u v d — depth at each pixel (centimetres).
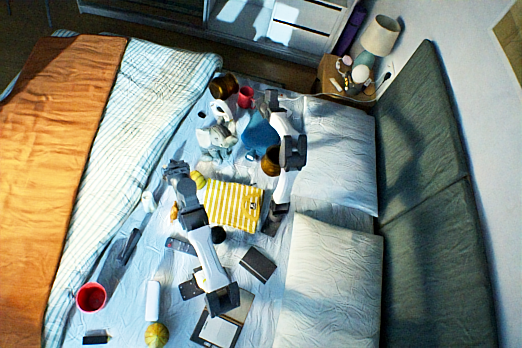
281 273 128.5
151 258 120.6
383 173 158.6
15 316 92.5
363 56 198.3
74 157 126.0
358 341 110.0
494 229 91.4
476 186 103.4
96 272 113.4
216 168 146.6
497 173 95.1
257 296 122.0
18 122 127.5
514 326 74.8
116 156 130.5
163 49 168.1
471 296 85.8
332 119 161.0
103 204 119.8
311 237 128.0
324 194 142.8
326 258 122.9
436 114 124.3
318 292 114.6
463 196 99.7
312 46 273.2
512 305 77.6
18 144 122.9
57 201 115.5
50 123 131.2
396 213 139.1
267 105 132.3
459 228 98.2
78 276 102.3
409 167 135.9
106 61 155.4
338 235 130.9
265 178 149.6
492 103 102.8
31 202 112.8
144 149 131.8
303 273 119.4
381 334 125.2
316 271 119.5
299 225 132.2
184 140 150.6
